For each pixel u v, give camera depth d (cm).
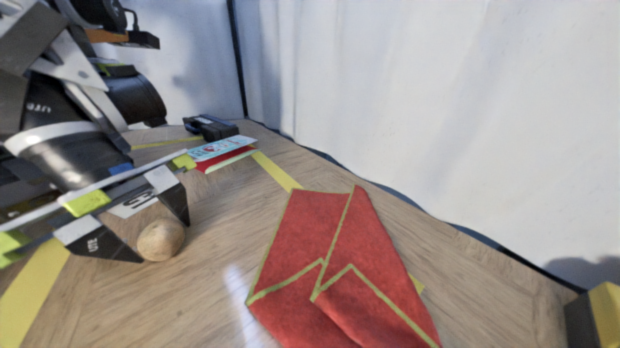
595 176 17.3
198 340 14.7
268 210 29.5
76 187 14.9
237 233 24.9
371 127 34.7
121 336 14.8
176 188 21.3
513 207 22.7
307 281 18.9
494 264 21.8
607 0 14.0
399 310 16.3
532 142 19.6
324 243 23.6
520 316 16.9
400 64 27.5
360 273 19.7
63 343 14.3
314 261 21.2
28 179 13.7
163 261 20.8
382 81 30.5
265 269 20.2
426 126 28.3
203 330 15.3
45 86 14.7
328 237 24.5
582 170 17.9
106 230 16.4
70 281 18.5
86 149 15.4
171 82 71.0
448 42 23.1
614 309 13.4
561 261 20.1
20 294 17.3
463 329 15.9
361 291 18.0
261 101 81.3
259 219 27.5
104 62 28.5
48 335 14.7
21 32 11.7
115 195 16.9
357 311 16.0
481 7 20.3
